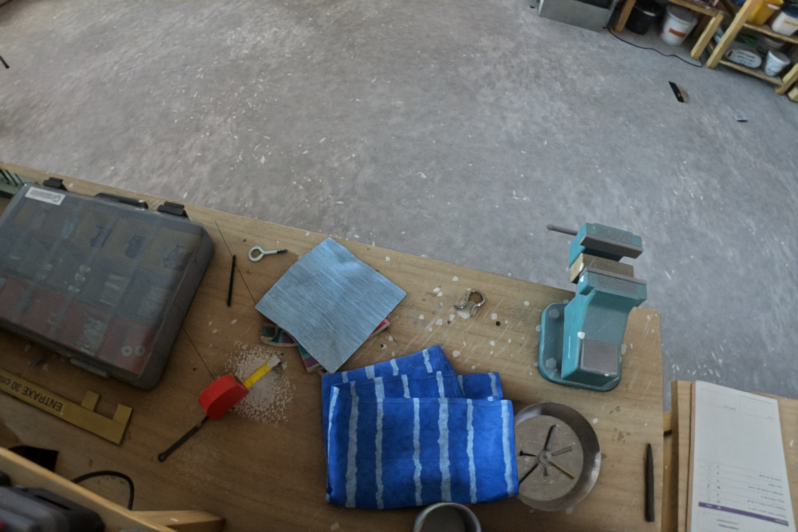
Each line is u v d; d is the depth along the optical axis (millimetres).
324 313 649
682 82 2644
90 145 1970
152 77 2279
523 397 607
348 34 2564
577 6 2745
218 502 501
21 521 194
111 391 563
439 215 1845
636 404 604
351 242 731
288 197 1848
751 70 2736
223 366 603
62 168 1880
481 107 2248
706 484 584
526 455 549
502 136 2137
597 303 579
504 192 1939
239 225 735
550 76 2471
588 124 2254
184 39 2503
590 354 569
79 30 2609
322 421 561
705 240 1883
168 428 546
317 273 681
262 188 1867
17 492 224
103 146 1968
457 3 2892
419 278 703
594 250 643
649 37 2955
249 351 619
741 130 2427
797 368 1533
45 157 1916
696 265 1798
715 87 2681
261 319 647
